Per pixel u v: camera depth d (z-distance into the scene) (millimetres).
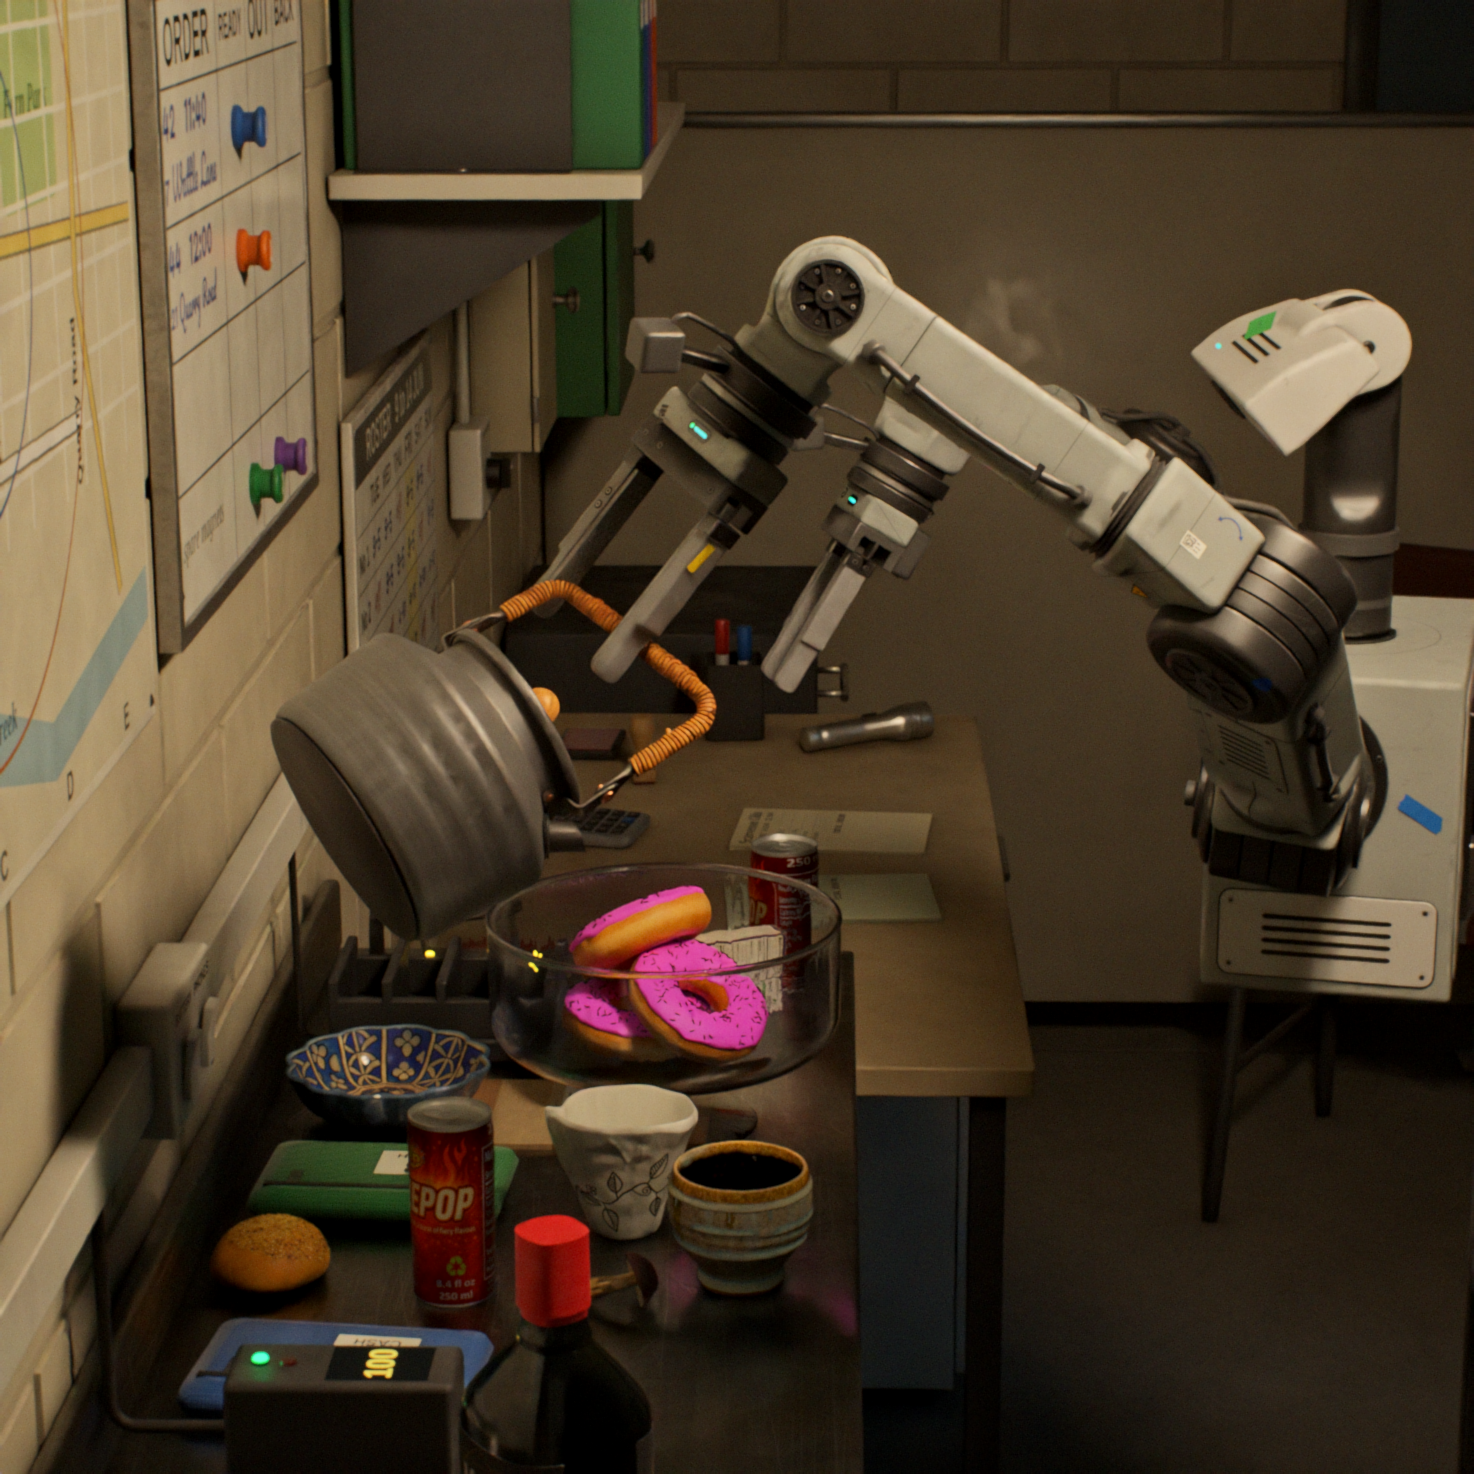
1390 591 2162
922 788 3805
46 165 1739
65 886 1833
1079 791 4924
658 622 1819
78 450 1815
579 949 2342
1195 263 4722
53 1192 1744
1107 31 5989
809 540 4839
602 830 3589
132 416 1955
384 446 3028
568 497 4833
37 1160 1770
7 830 1662
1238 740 1869
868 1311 3883
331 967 2709
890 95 6032
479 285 2846
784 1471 1865
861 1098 3816
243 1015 2389
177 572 2063
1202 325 4744
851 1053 2513
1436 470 4788
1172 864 4949
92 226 1847
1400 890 2089
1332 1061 4791
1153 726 4896
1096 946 4984
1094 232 4715
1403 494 4798
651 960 2325
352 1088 2415
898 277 4739
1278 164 4684
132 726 1959
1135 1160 4664
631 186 2745
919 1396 3925
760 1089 2440
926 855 3552
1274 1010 5264
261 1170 2293
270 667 2497
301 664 2645
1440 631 2185
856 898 3393
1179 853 4944
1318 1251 4360
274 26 2422
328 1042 2428
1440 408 4765
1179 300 4736
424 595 3331
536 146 2774
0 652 1647
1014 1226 4442
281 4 2453
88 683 1842
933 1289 3874
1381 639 2157
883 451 2310
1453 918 2087
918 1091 2940
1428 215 4696
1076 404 2489
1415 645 2147
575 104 2774
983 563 4841
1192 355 2234
